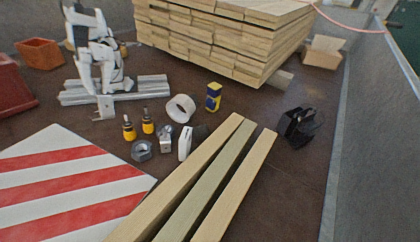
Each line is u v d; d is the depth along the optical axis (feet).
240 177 1.475
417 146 1.069
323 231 1.437
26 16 2.980
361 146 1.727
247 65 2.475
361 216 1.227
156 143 1.927
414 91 1.370
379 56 2.585
